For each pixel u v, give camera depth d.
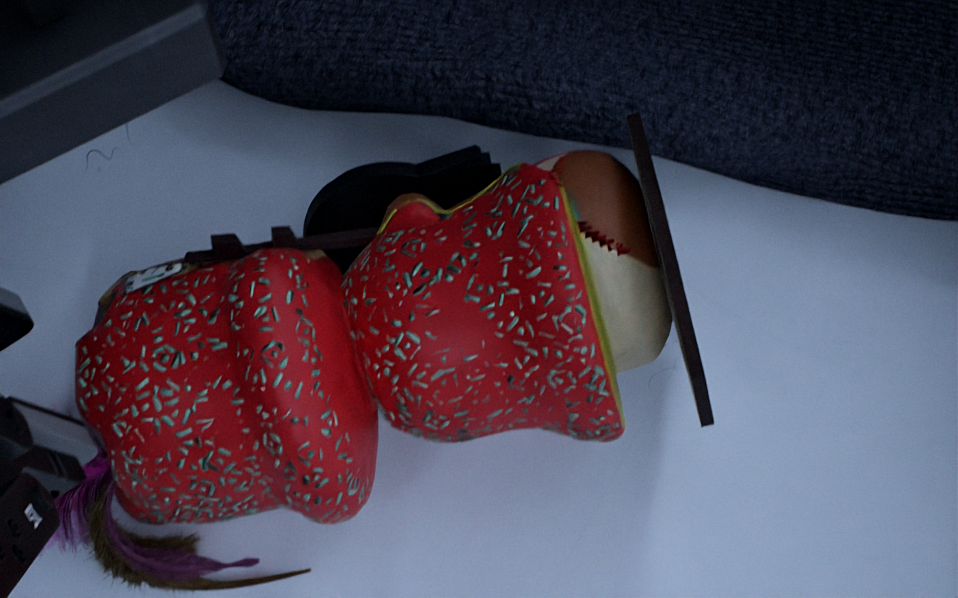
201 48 0.363
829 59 0.543
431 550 0.546
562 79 0.540
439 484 0.549
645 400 0.554
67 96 0.357
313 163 0.564
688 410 0.553
